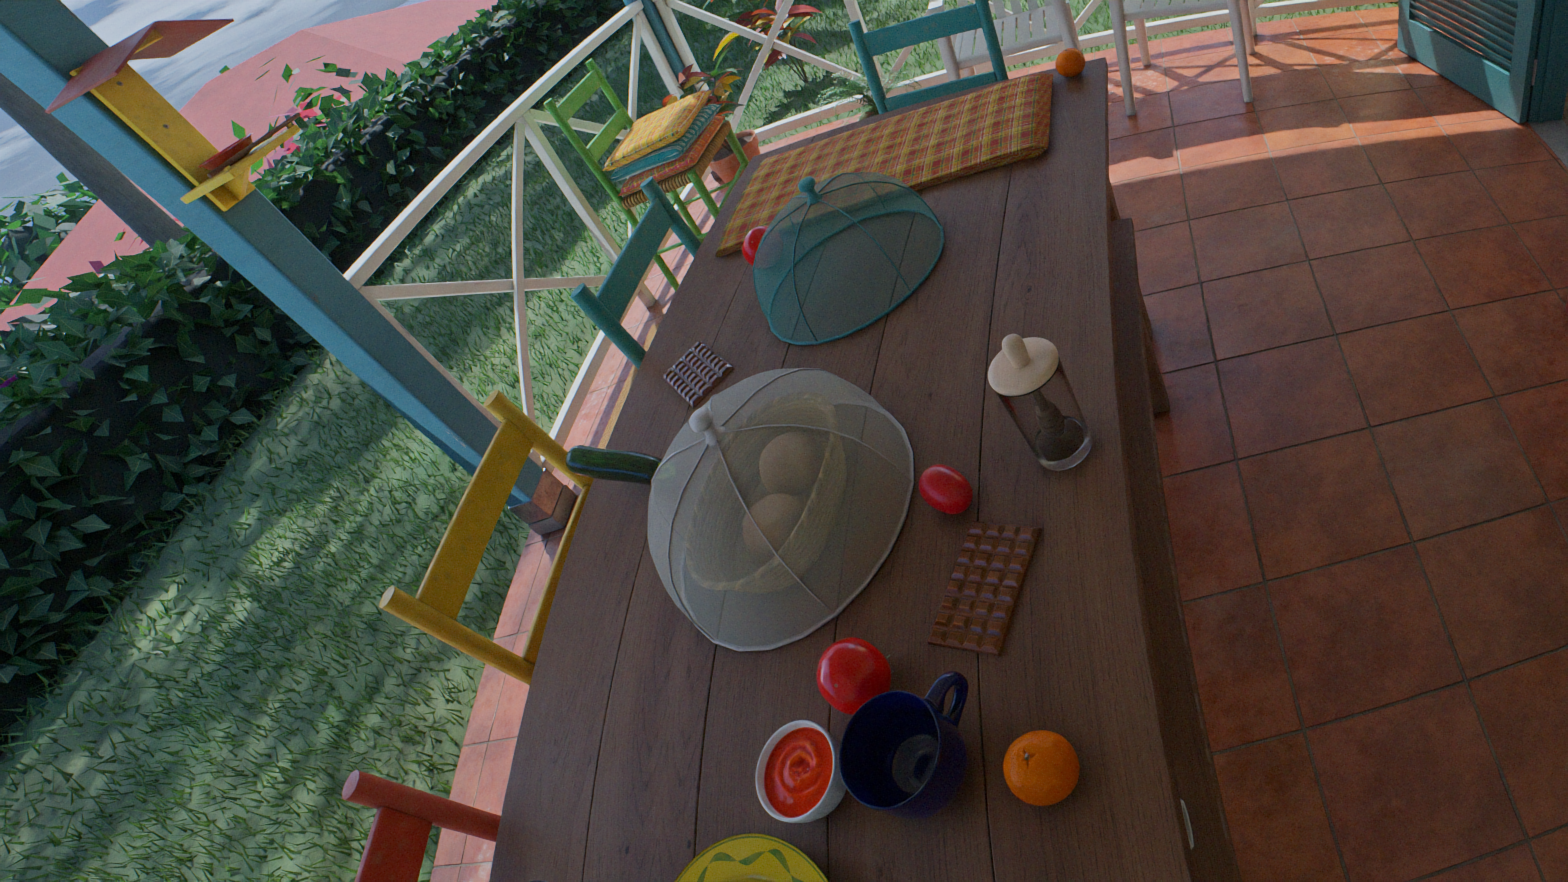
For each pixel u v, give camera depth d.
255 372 1.565
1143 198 2.390
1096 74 1.429
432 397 1.004
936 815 0.548
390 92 2.390
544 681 0.541
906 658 0.640
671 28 2.078
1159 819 0.572
